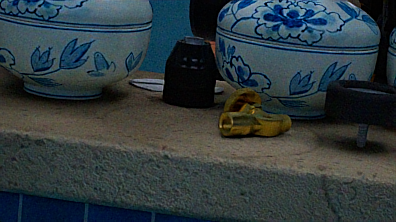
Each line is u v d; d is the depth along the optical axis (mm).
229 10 905
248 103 850
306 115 915
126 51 876
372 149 835
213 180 773
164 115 876
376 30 904
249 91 855
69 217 813
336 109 815
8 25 861
